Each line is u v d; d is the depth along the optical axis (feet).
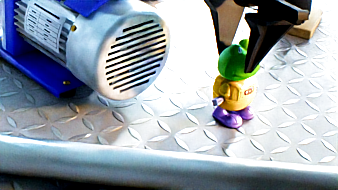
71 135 2.912
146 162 2.539
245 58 2.825
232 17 2.921
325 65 3.373
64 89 3.106
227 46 2.945
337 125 2.952
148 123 2.979
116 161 2.553
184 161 2.530
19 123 2.982
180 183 2.520
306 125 2.955
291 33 3.620
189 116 3.019
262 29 2.657
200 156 2.548
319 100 3.115
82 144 2.615
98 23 2.847
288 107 3.070
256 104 3.092
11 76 3.288
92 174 2.567
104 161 2.558
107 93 2.927
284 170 2.476
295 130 2.926
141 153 2.567
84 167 2.566
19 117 3.017
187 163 2.524
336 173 2.450
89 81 2.918
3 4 3.269
